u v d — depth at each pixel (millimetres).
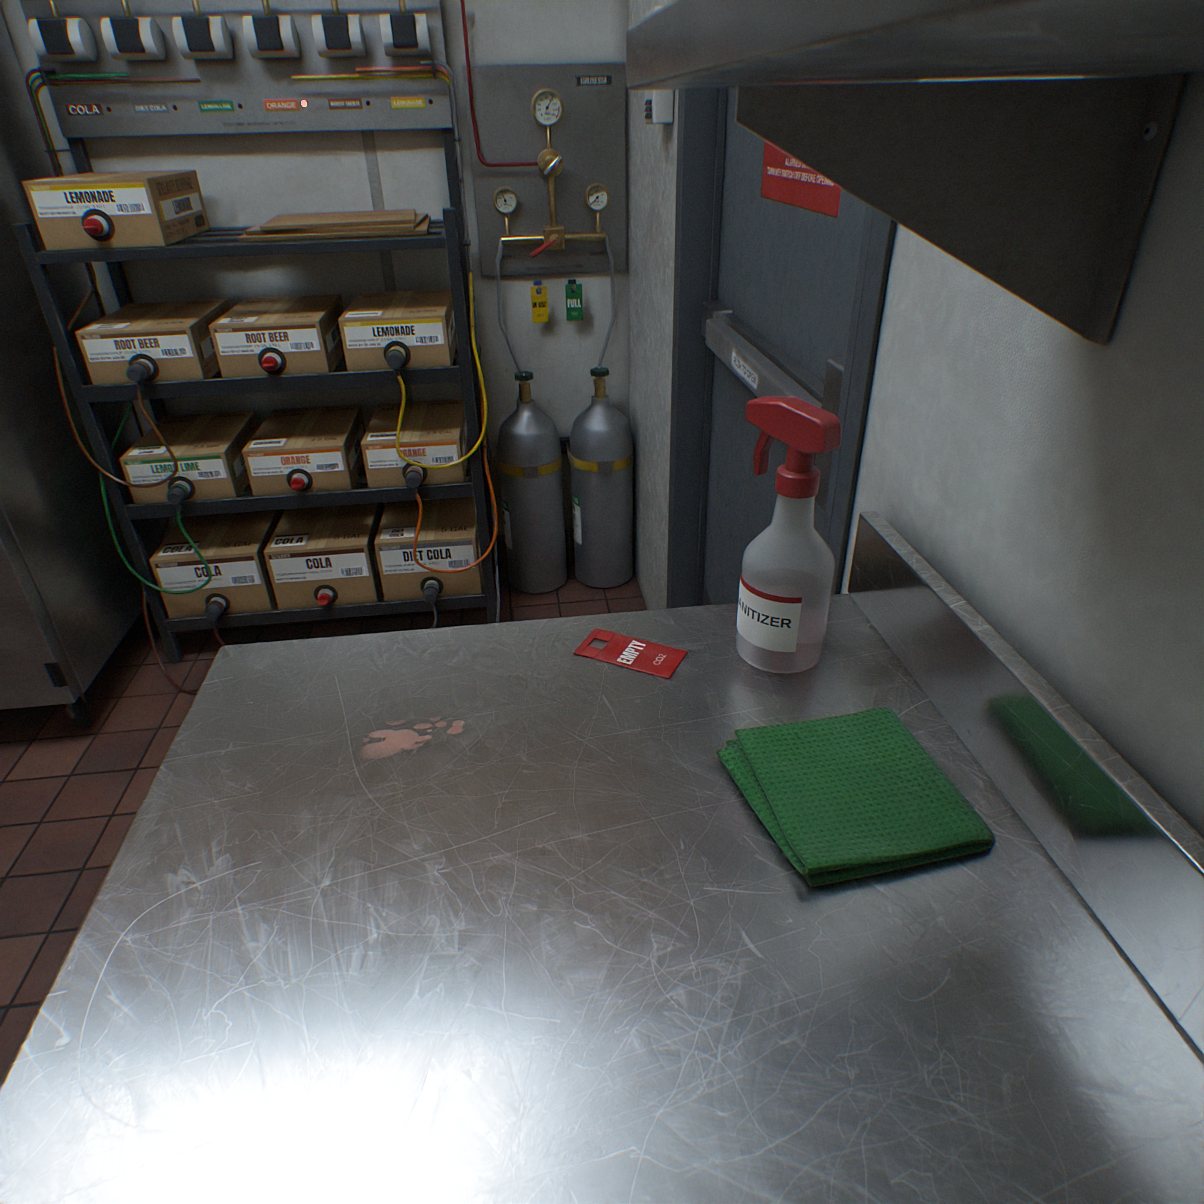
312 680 782
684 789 645
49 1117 441
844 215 1073
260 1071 459
